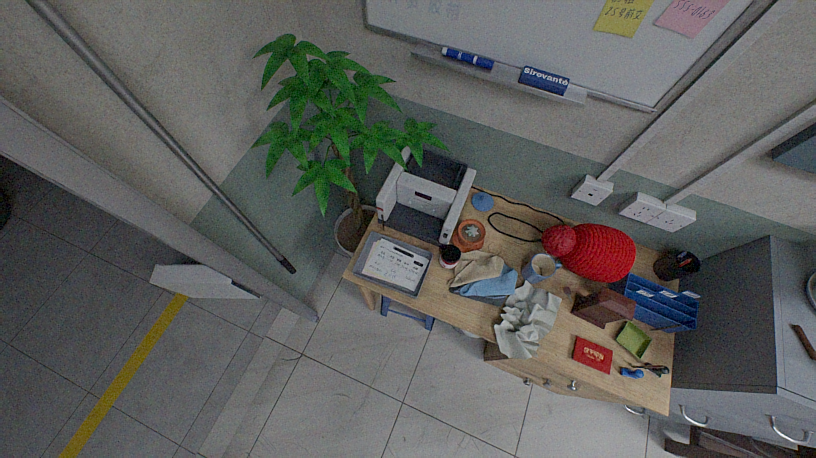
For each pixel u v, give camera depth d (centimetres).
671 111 66.9
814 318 75.7
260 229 108.2
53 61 44.6
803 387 69.4
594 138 81.8
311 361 163.6
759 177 72.7
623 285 95.1
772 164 68.9
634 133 76.1
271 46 67.5
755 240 88.4
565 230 92.3
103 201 50.3
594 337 97.6
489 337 97.3
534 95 78.2
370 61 89.5
